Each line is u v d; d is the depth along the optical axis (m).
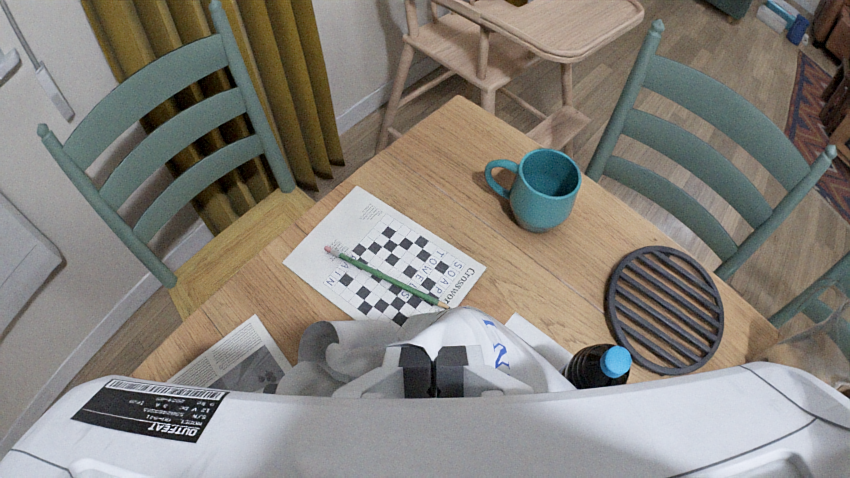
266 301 0.530
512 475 0.069
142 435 0.074
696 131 1.739
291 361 0.494
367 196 0.603
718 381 0.089
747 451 0.063
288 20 0.916
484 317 0.200
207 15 0.785
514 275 0.553
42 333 0.962
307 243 0.566
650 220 1.494
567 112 1.304
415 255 0.561
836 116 1.731
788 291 1.352
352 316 0.520
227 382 0.472
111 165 0.937
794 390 0.076
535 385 0.220
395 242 0.569
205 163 0.790
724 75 1.989
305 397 0.097
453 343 0.158
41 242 0.769
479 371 0.125
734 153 1.689
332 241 0.568
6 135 0.614
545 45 0.771
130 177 0.669
